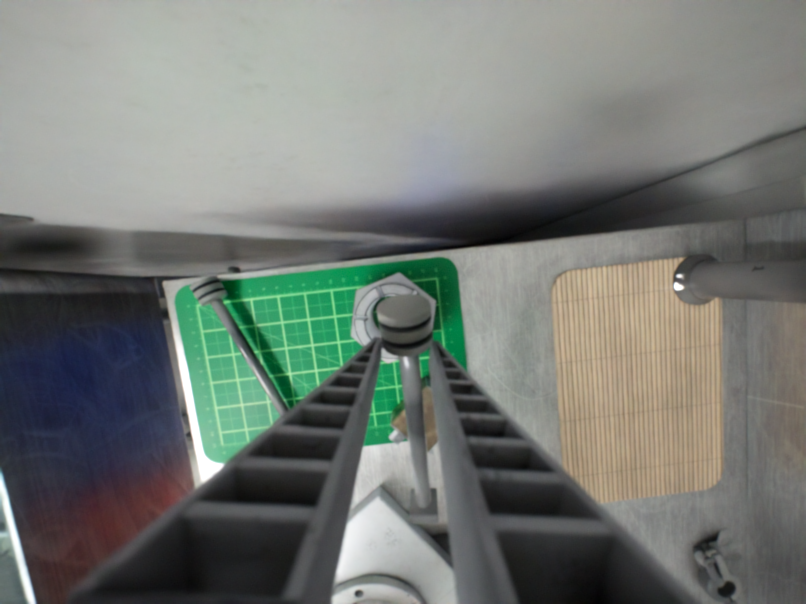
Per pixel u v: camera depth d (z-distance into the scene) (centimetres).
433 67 13.3
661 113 20.4
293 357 30.2
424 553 31.1
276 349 30.0
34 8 8.9
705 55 14.6
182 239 44.2
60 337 33.2
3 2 8.6
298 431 7.0
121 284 41.8
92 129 15.1
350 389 9.3
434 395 12.0
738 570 34.5
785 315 28.3
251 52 11.4
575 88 16.2
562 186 37.7
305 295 29.6
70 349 34.0
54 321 32.8
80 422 34.2
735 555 33.2
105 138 16.0
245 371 30.1
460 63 13.3
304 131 17.6
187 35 10.4
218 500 5.4
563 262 30.5
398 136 19.5
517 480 6.0
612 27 12.2
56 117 13.9
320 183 26.7
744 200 34.2
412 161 24.0
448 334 30.5
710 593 32.9
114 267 65.8
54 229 31.8
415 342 13.0
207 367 30.0
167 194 25.3
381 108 16.1
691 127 23.4
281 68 12.4
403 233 62.7
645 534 33.7
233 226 39.5
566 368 31.1
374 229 53.9
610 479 32.4
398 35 11.4
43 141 15.7
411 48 12.1
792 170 29.6
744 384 32.4
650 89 17.2
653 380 31.5
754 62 15.7
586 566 5.1
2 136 14.9
